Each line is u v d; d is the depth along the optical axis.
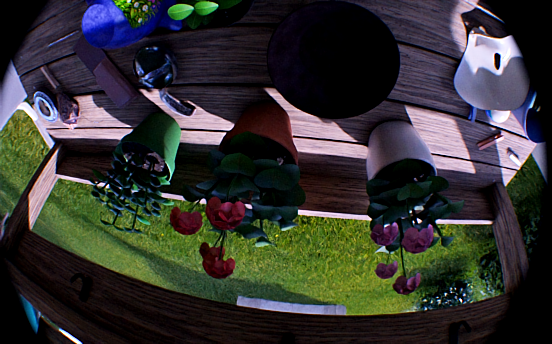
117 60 0.371
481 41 0.228
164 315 0.353
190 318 0.354
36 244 0.413
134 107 0.458
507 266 0.347
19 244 0.405
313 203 0.498
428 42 0.275
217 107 0.438
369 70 0.326
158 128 0.426
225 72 0.381
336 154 0.486
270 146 0.372
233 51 0.350
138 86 0.426
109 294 0.366
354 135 0.441
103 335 0.239
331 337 0.330
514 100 0.236
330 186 0.524
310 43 0.321
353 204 0.493
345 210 0.485
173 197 0.527
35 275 0.360
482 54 0.244
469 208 0.465
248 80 0.388
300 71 0.353
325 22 0.292
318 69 0.352
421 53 0.292
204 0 0.187
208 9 0.179
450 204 0.290
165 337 0.327
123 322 0.335
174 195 0.520
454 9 0.219
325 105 0.365
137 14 0.219
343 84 0.358
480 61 0.257
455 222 0.458
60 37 0.318
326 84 0.364
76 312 0.319
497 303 0.301
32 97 0.448
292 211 0.318
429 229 0.219
